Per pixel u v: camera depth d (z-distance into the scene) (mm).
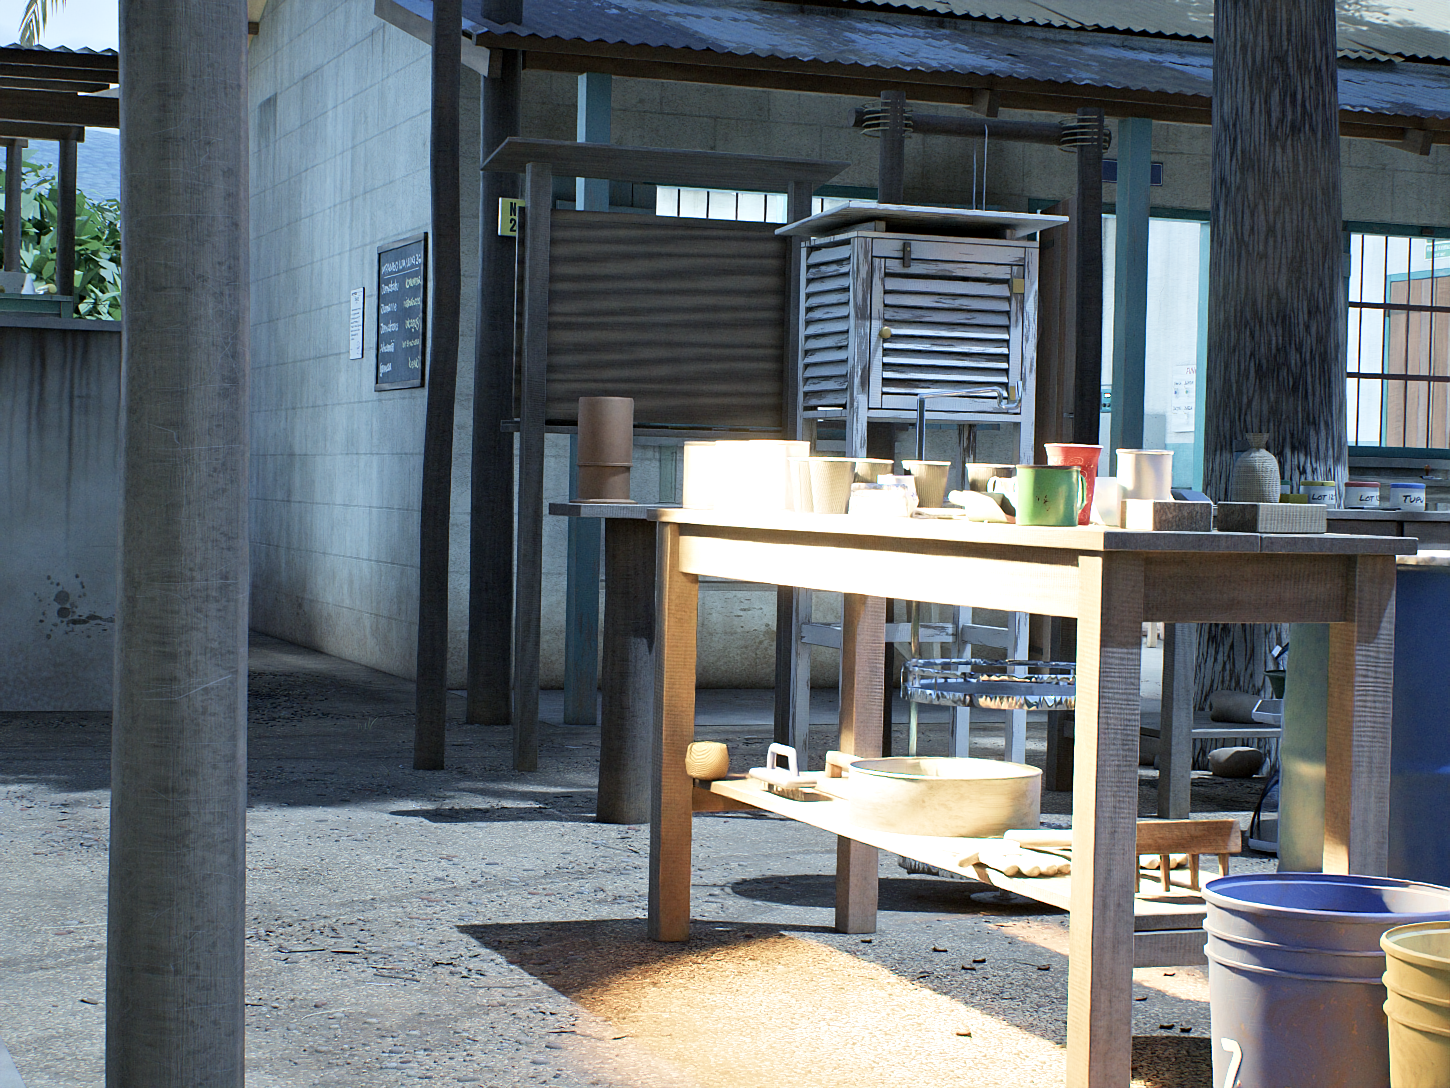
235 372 1851
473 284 10235
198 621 1843
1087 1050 3261
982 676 5125
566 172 7652
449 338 7429
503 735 8510
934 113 10914
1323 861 3437
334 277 12166
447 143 7411
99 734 8222
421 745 7441
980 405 6589
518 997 4204
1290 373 7902
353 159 11837
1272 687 7317
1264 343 7915
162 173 1829
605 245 7564
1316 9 7915
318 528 12409
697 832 6253
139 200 1837
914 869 5233
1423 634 3532
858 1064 3776
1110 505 3925
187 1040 1848
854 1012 4150
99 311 24573
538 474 7462
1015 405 5315
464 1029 3940
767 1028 4011
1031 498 3465
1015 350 6618
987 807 4004
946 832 3995
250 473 14009
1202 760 7962
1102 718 3252
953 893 5403
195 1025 1851
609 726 6374
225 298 1845
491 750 8029
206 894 1852
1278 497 7136
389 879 5404
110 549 9034
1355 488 7476
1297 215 7897
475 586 8849
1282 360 7902
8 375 8896
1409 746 3534
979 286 6587
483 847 5908
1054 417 10720
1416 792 3530
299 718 8929
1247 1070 3013
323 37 12467
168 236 1829
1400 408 14002
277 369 13374
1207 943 3145
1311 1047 2960
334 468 12107
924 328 6535
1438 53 11898
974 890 5450
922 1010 4180
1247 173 7934
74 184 11612
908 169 10880
